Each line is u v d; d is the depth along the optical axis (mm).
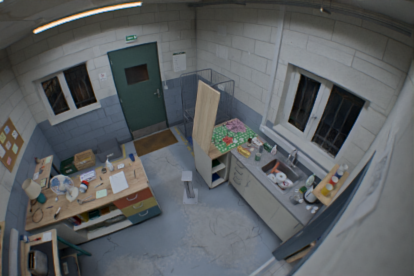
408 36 556
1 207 800
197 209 2540
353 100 1380
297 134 2120
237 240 2127
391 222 122
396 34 674
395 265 61
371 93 1046
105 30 2280
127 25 2454
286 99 2102
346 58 1148
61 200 1517
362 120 1191
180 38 3156
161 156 3451
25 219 1138
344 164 1395
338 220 415
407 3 314
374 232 149
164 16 2718
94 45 2309
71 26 1881
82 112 2784
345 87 1355
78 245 1758
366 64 1003
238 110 2909
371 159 615
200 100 2173
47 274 765
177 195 2736
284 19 1528
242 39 2211
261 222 2344
